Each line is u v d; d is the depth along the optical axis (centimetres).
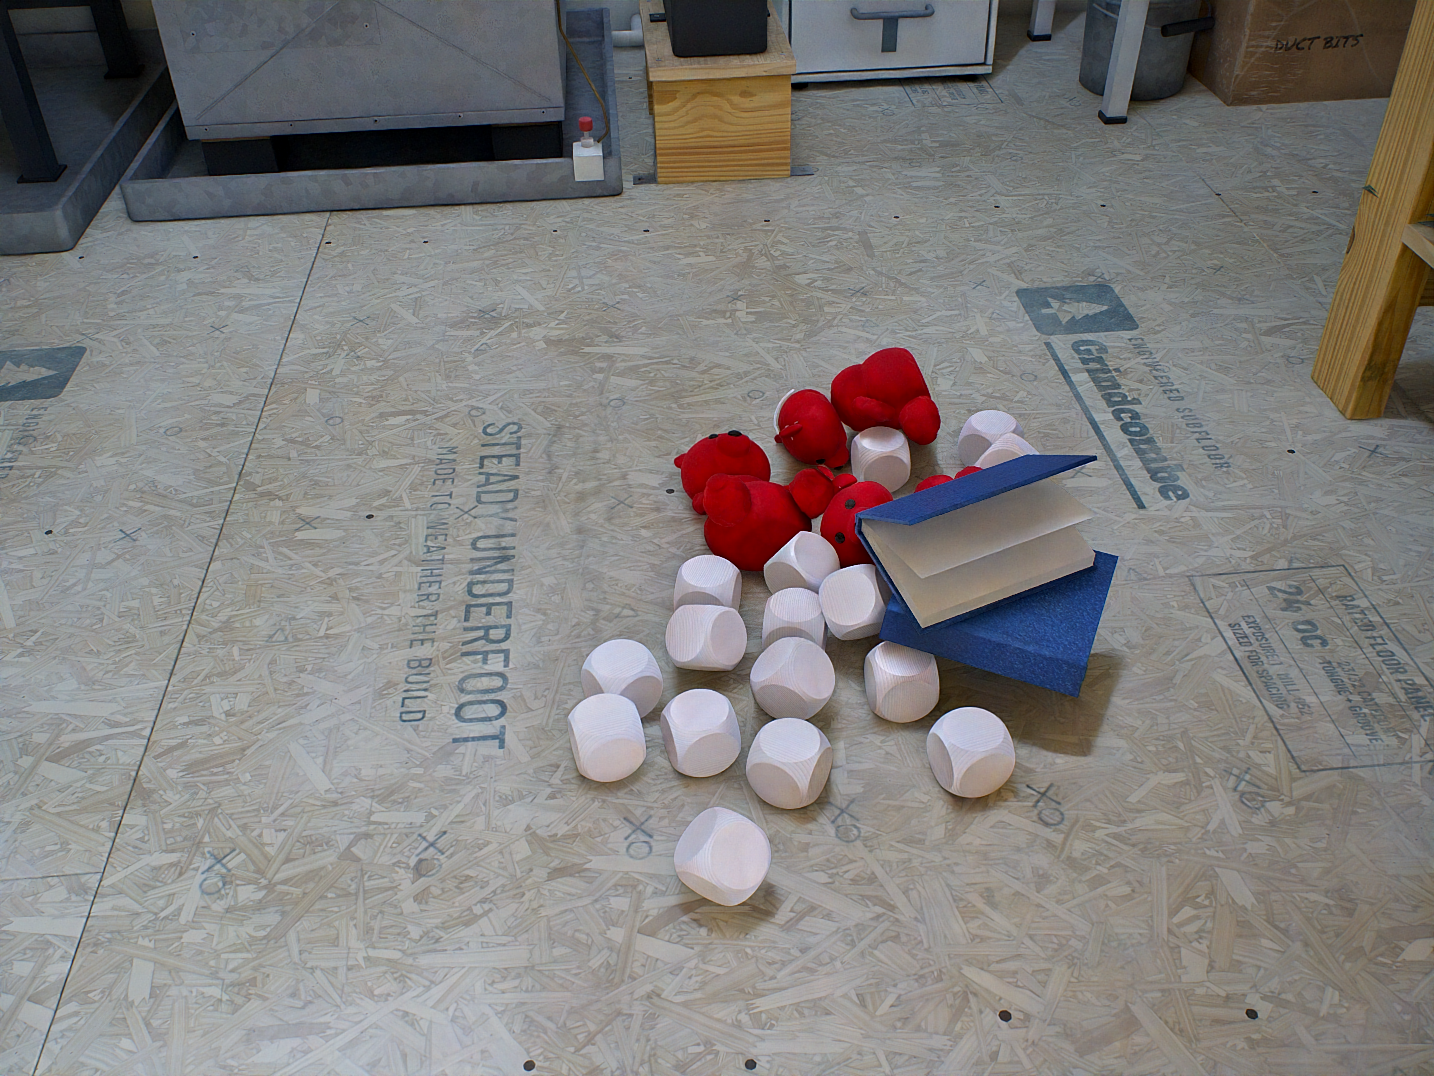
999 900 92.1
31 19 237.4
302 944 90.4
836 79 219.6
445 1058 83.5
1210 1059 82.4
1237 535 123.9
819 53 216.9
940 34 216.7
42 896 94.1
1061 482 131.2
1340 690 107.5
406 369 151.5
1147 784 100.1
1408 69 123.8
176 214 184.3
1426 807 97.8
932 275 167.2
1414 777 100.1
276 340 157.5
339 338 157.6
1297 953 88.2
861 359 151.1
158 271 172.8
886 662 104.0
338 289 167.6
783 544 118.5
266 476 135.0
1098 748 103.1
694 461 124.0
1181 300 160.6
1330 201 182.2
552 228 180.7
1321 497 128.4
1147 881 93.1
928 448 136.5
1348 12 204.7
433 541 125.8
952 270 168.2
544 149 196.0
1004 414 131.7
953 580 102.5
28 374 152.4
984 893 92.6
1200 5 209.7
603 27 242.5
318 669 112.1
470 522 128.1
